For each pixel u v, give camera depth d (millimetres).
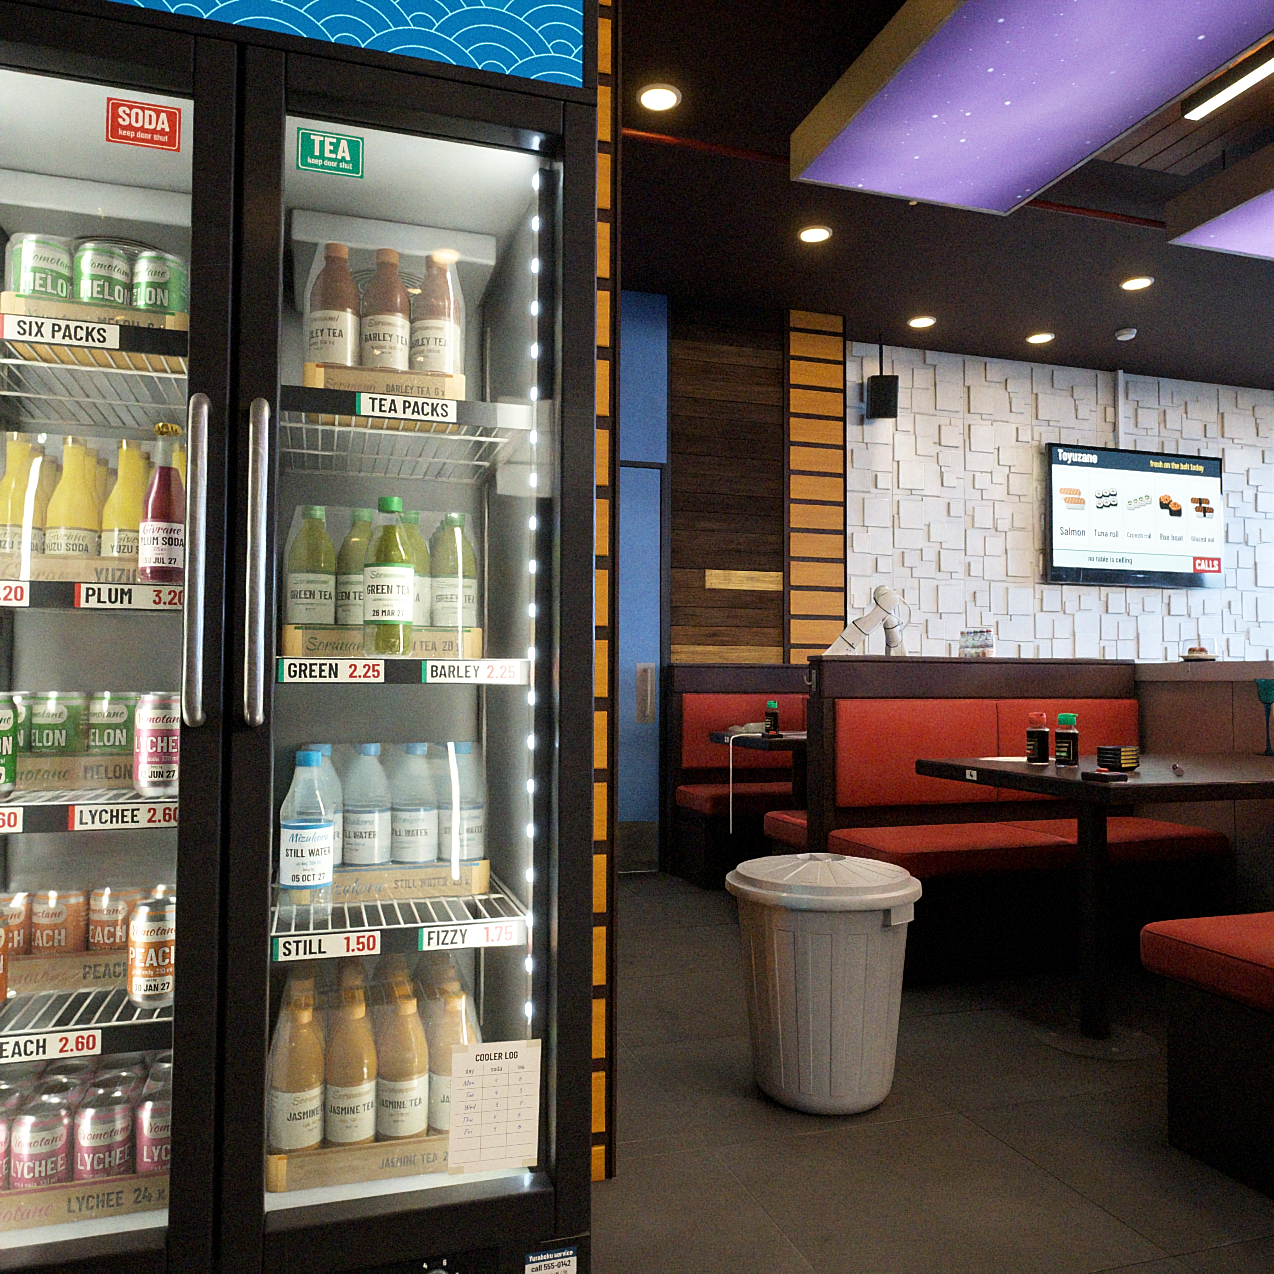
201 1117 1094
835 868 2323
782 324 5534
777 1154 2095
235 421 1188
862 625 4533
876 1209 1877
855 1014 2236
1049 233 4585
